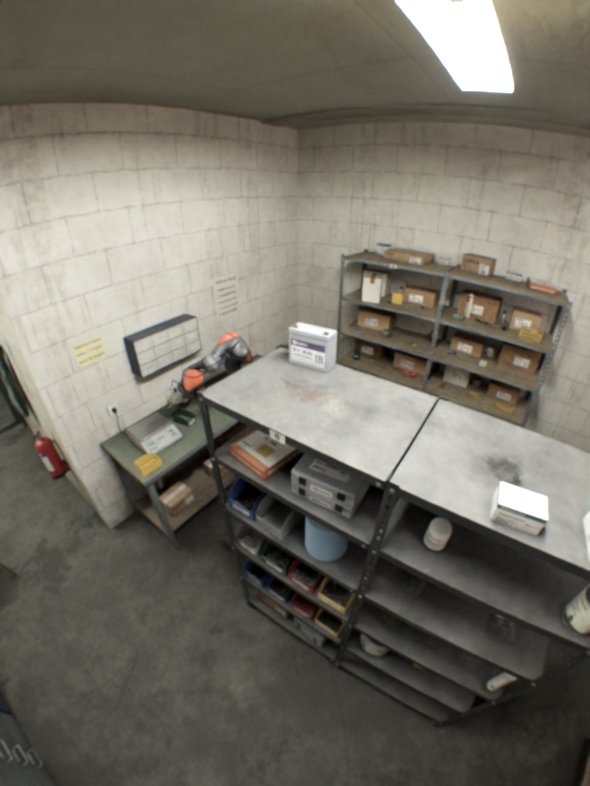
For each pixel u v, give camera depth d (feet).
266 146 8.800
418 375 10.486
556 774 3.591
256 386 4.055
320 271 11.811
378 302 9.543
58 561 7.886
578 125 4.641
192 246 8.225
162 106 5.881
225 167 8.011
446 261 8.737
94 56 2.956
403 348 9.545
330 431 3.334
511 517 2.266
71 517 9.192
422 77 4.344
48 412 6.517
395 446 3.138
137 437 7.562
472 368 8.576
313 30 3.003
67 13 1.809
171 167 6.806
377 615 4.637
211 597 7.473
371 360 11.332
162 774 4.184
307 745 4.832
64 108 4.406
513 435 3.241
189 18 2.475
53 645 5.986
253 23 2.764
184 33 2.821
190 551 8.538
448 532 3.086
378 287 9.299
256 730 5.059
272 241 10.644
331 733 5.015
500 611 2.628
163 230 7.357
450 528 3.121
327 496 3.605
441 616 3.587
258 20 2.702
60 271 5.763
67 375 6.650
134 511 9.552
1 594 6.764
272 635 6.746
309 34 3.108
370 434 3.291
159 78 4.304
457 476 2.788
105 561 8.070
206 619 7.000
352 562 4.296
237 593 7.593
